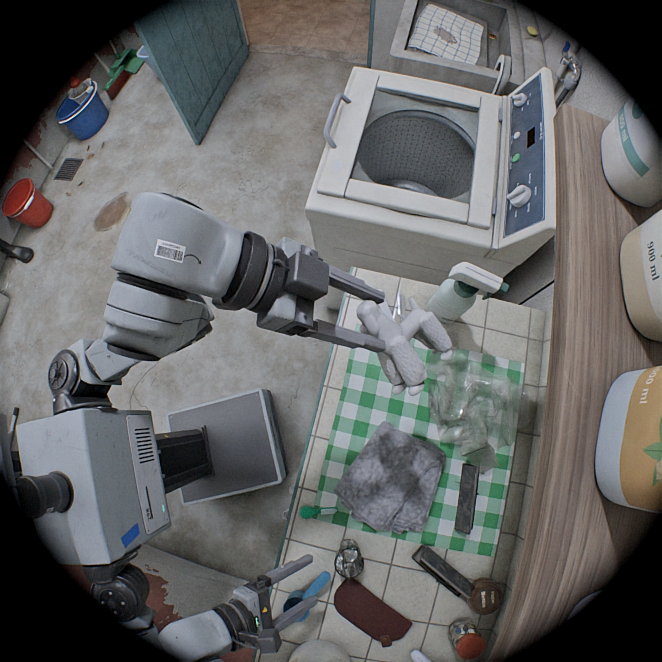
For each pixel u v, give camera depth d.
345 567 0.596
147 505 0.557
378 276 0.784
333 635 0.590
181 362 1.621
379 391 0.715
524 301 0.858
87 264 1.769
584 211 0.239
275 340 1.646
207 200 1.860
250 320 1.674
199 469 1.167
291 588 0.615
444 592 0.610
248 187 1.878
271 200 1.853
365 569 0.625
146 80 2.158
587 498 0.187
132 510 0.514
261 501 1.456
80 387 0.511
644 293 0.198
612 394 0.195
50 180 1.942
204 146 1.965
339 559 0.611
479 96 0.890
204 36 1.652
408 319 0.402
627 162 0.217
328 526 0.647
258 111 2.033
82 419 0.468
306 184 1.878
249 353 1.631
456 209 0.789
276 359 1.622
